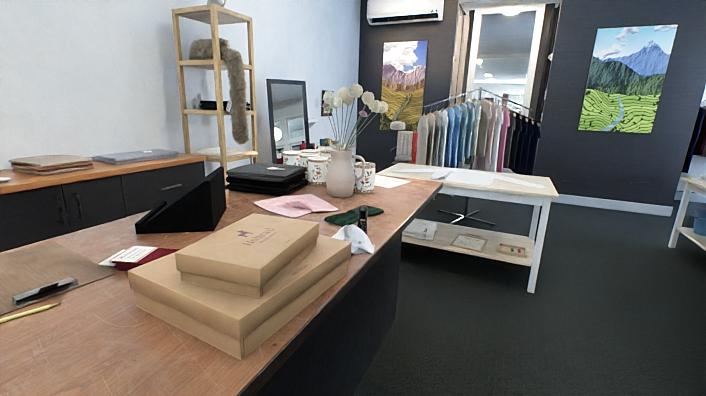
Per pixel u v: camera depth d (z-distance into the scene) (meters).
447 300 2.348
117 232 1.019
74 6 2.041
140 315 0.632
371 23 5.341
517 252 2.620
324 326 1.172
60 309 0.643
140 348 0.548
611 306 2.333
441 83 5.257
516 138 3.644
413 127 5.557
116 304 0.663
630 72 4.255
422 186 1.721
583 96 4.537
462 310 2.237
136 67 2.420
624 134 4.440
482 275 2.714
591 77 4.431
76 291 0.703
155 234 1.012
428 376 1.680
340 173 1.435
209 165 3.134
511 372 1.721
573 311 2.261
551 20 5.210
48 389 0.467
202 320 0.551
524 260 2.498
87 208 1.833
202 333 0.565
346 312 1.343
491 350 1.874
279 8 3.729
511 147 3.746
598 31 4.299
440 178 2.641
